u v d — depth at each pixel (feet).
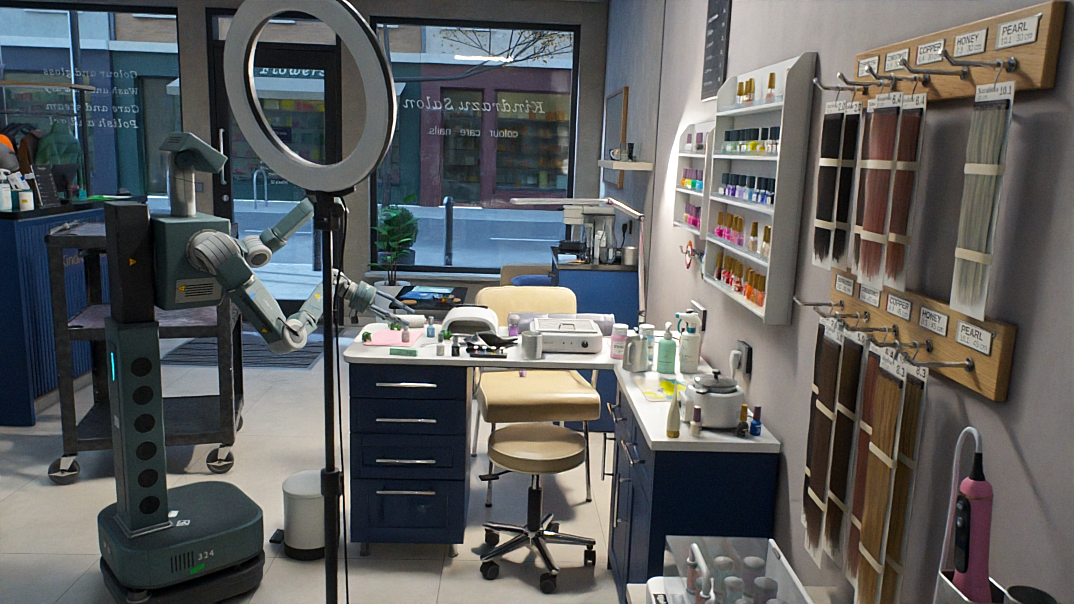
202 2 19.517
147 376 7.793
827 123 5.215
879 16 5.095
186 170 7.909
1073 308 3.276
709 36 9.336
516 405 10.583
